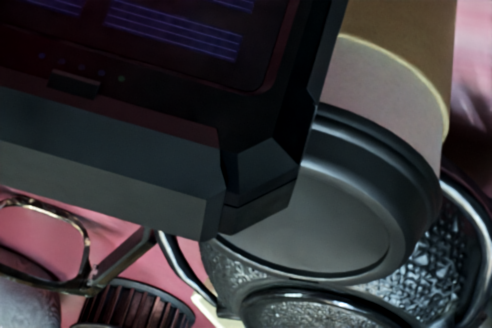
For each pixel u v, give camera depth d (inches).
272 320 14.76
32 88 6.56
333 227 9.77
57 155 6.51
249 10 7.12
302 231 9.99
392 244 9.56
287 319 14.52
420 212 9.46
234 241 10.51
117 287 24.02
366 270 10.16
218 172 6.49
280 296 13.98
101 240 22.32
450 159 16.11
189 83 6.73
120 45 6.88
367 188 8.97
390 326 13.91
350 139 8.92
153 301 23.87
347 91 9.09
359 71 9.25
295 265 10.57
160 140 6.50
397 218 9.22
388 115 9.16
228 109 6.68
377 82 9.26
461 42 13.67
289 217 9.85
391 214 9.17
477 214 13.01
